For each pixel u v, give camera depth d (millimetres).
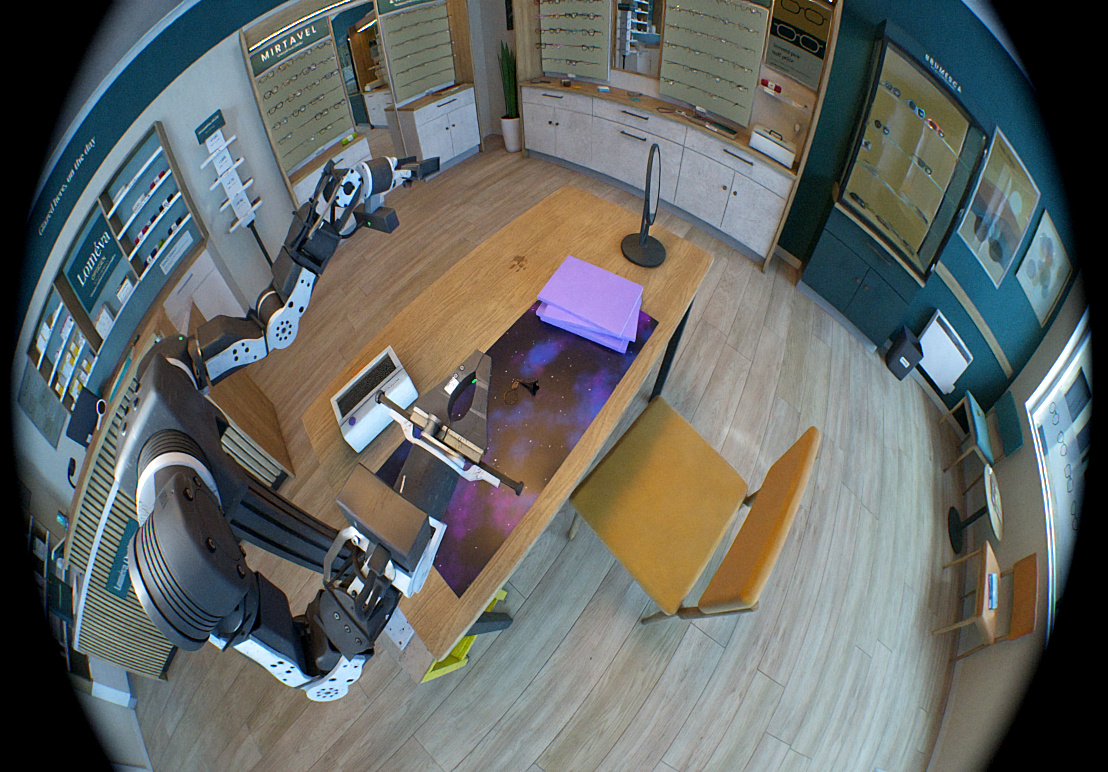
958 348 976
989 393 733
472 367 325
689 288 854
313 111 1792
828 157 1426
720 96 1746
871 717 526
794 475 501
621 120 2175
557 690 934
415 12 1939
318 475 1372
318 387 1661
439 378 721
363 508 184
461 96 2678
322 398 704
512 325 794
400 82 2319
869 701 583
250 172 1593
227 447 935
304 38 1314
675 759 739
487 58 2899
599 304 756
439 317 822
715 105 1822
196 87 730
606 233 992
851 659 751
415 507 199
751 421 1459
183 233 1204
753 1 1076
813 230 1841
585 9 1887
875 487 1164
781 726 704
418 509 199
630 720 852
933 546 843
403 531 187
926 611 664
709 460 886
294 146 1817
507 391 693
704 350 1699
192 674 586
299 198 1908
